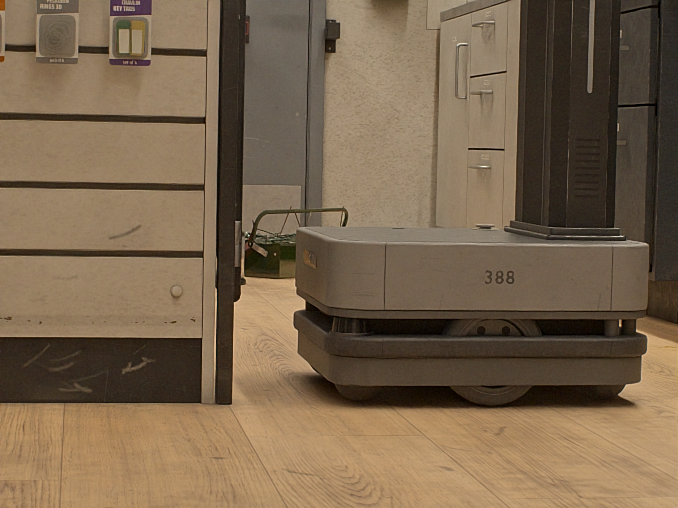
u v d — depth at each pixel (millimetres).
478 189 5663
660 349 3442
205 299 2591
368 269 2558
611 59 2710
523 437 2361
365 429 2401
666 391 2841
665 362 3232
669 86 3901
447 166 6140
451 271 2577
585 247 2610
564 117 2706
